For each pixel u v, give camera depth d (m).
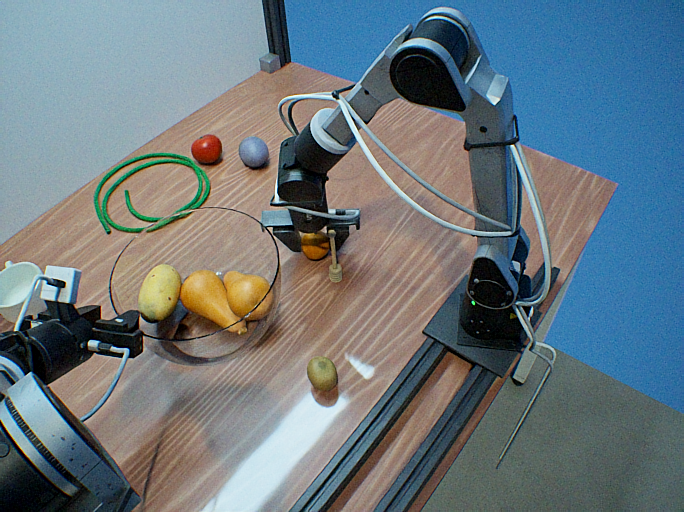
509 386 1.552
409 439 0.671
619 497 1.298
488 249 0.593
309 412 0.704
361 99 0.536
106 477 0.226
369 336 0.781
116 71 1.002
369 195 0.989
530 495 1.329
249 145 1.019
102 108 1.015
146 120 1.118
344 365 0.751
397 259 0.879
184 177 1.055
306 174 0.647
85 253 0.926
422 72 0.457
